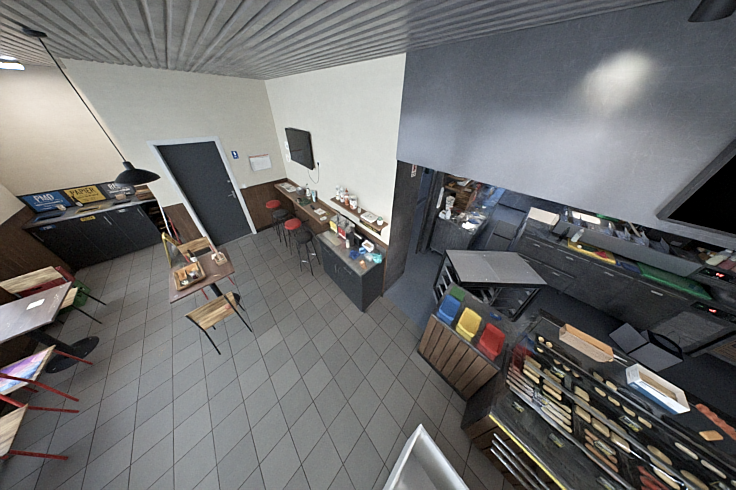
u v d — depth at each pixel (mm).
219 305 2079
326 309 2860
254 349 2370
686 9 631
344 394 2027
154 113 2666
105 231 3400
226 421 1831
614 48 753
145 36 1221
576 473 1096
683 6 633
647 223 846
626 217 884
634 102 763
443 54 1196
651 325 2498
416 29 977
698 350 2375
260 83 3437
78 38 1380
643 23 692
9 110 2659
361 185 2397
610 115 816
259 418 1855
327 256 2959
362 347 2426
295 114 3036
